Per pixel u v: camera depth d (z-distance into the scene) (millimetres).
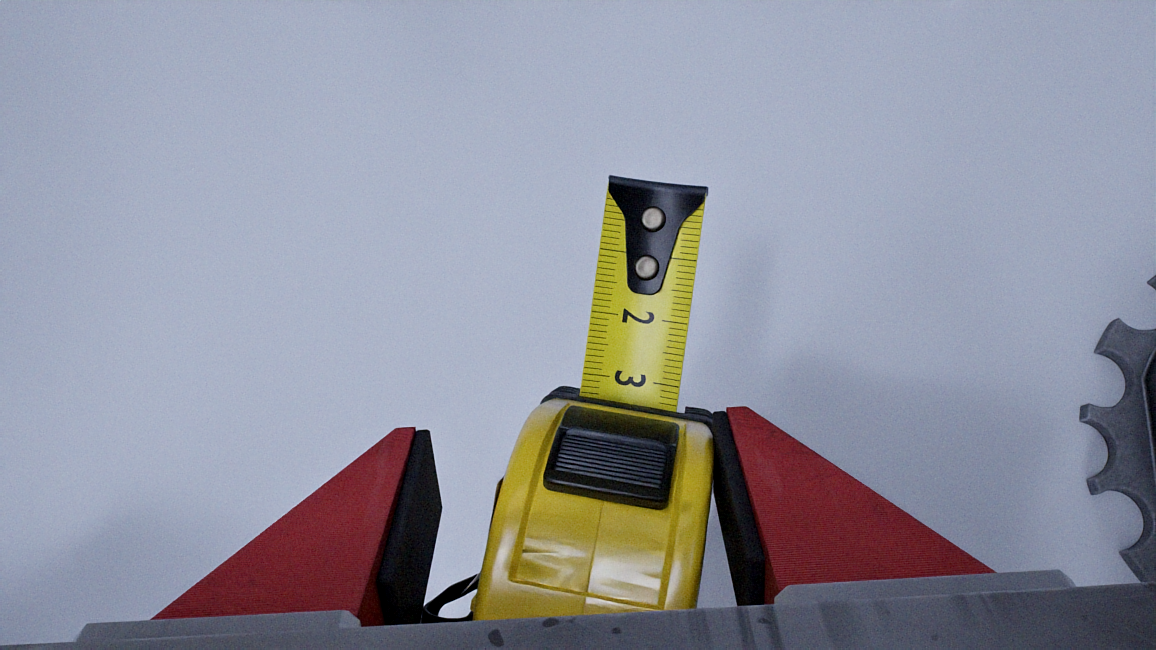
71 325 339
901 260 313
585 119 337
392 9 355
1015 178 315
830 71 331
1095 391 296
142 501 321
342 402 322
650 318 156
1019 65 324
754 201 323
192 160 350
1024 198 313
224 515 317
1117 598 74
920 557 104
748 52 336
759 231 320
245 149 348
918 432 299
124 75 361
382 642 75
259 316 332
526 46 346
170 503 320
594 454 126
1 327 342
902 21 332
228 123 352
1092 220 309
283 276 335
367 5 357
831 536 108
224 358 330
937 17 331
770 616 75
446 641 75
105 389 332
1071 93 320
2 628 316
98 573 317
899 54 330
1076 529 288
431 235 333
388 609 112
